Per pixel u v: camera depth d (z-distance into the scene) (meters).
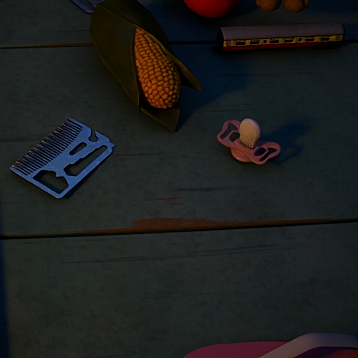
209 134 0.845
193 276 0.739
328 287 0.741
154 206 0.784
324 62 0.926
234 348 0.680
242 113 0.867
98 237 0.757
